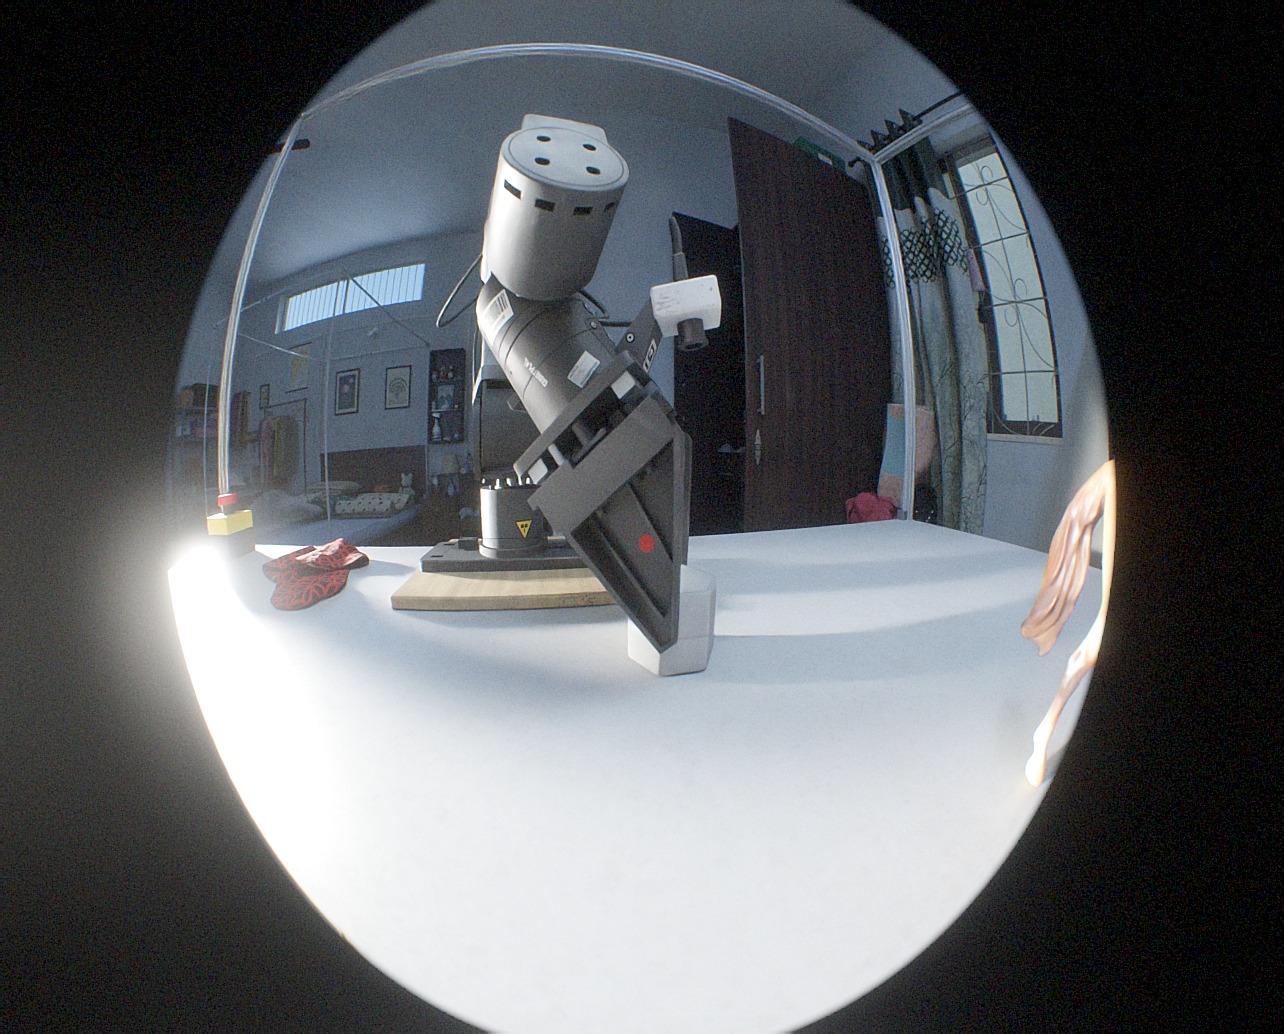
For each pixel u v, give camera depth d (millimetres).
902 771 97
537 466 165
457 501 3222
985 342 960
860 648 197
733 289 2093
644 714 157
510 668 188
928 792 82
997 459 900
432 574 296
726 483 2203
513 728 141
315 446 2993
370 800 82
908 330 582
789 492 1323
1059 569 71
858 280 1333
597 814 101
